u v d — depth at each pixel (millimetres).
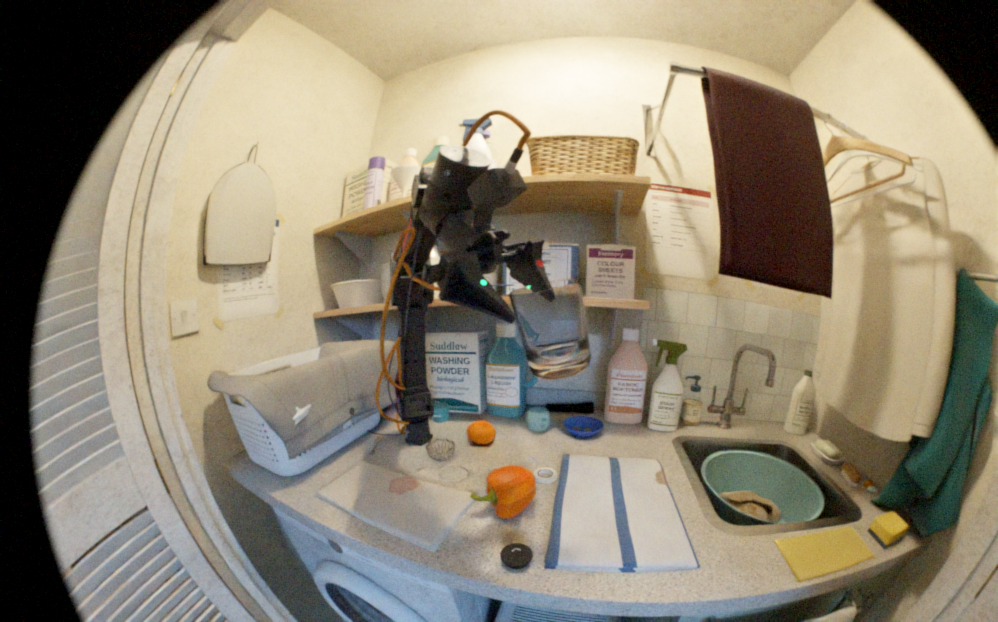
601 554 364
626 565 342
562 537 398
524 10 364
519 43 546
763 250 365
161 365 213
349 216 643
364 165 683
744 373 819
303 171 539
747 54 362
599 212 757
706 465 640
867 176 246
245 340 523
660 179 690
